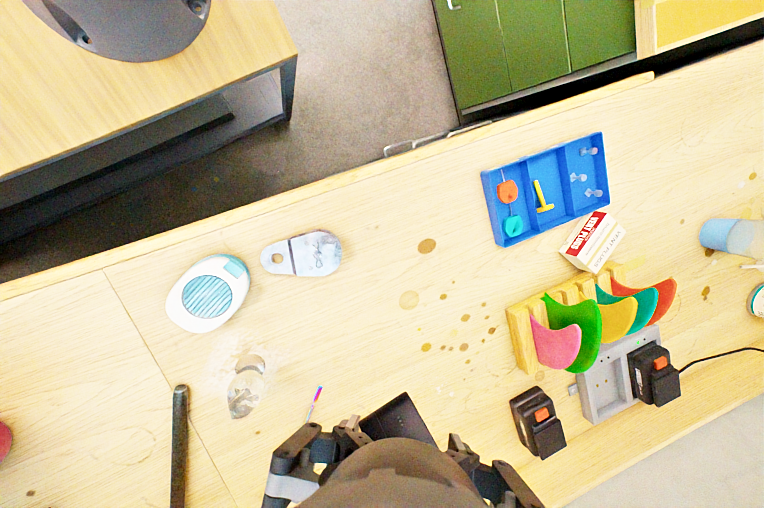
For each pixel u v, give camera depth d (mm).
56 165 947
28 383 462
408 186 555
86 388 482
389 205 552
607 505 669
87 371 478
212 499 565
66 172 956
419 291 597
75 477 501
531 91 1001
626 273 725
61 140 500
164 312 490
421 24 1385
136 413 506
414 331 610
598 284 668
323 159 1380
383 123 1419
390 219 557
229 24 529
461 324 635
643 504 657
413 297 596
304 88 1310
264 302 527
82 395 482
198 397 526
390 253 568
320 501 76
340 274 552
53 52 481
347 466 134
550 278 672
